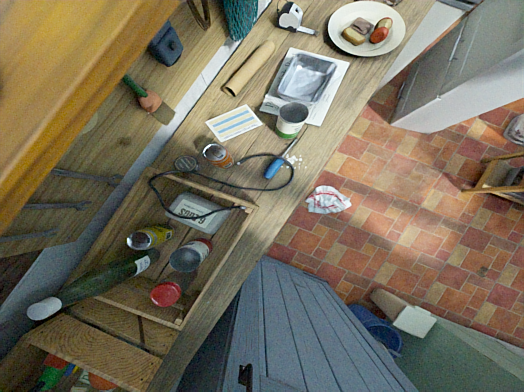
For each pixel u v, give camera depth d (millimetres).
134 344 420
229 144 522
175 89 438
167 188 507
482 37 919
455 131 1429
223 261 376
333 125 526
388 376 550
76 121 108
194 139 523
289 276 1081
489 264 1371
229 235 500
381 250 1374
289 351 494
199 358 607
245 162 519
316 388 416
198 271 494
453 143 1423
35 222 338
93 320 408
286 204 513
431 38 798
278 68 536
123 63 111
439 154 1417
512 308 1354
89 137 329
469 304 1354
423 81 1241
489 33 889
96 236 535
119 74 113
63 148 111
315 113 520
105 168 400
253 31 542
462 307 1353
